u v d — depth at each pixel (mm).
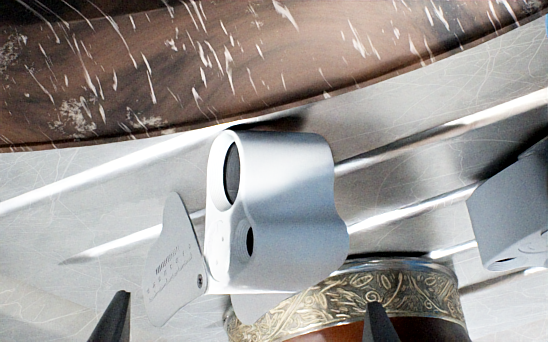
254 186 313
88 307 428
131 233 380
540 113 353
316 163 320
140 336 458
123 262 398
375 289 419
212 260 329
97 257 385
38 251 380
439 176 379
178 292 345
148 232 378
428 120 345
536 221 363
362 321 413
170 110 267
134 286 418
